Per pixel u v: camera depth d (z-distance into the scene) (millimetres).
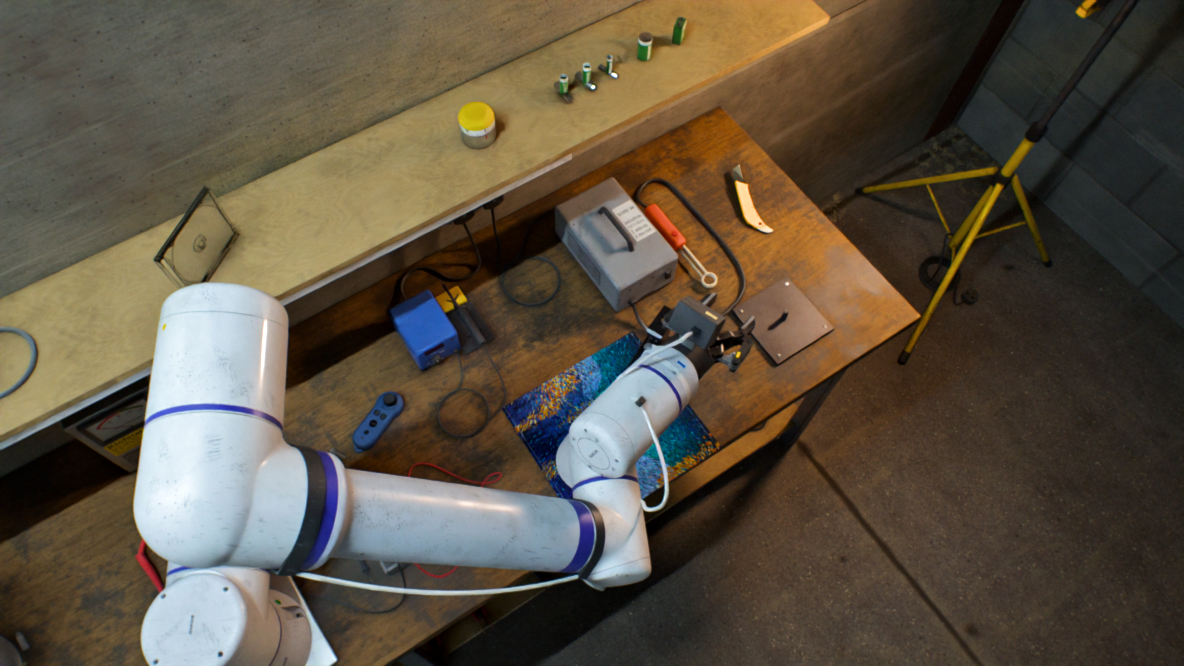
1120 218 2824
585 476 1193
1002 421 2670
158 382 831
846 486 2569
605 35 1586
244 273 1337
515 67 1547
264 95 1304
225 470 787
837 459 2610
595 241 1784
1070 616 2390
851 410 2687
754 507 2538
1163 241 2730
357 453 1676
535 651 2345
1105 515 2528
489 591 1008
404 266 1883
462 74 1514
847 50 2277
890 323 1817
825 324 1804
